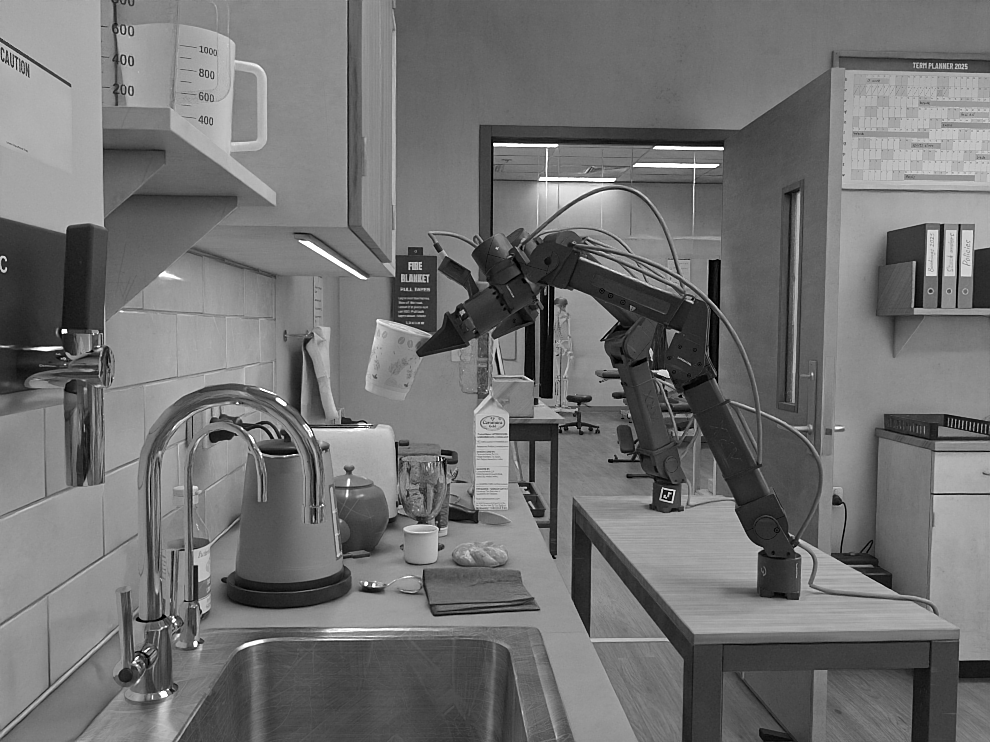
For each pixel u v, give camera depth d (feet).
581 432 35.175
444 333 4.339
